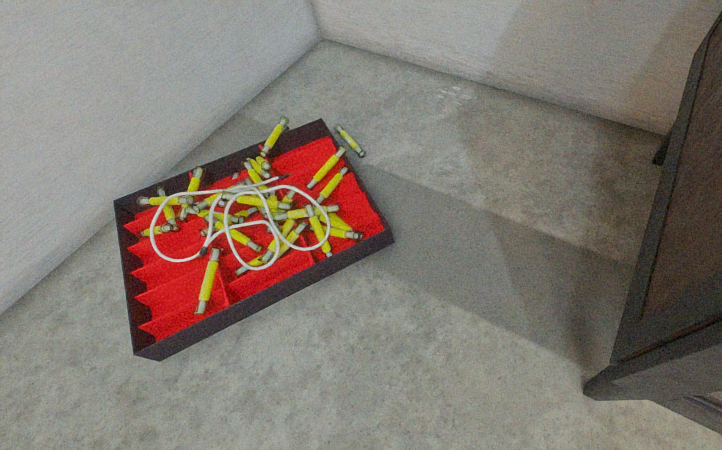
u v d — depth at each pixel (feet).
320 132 2.781
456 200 2.483
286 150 2.746
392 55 3.357
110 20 2.091
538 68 2.770
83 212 2.351
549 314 2.038
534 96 2.986
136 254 2.271
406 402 1.830
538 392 1.829
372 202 2.295
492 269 2.199
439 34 2.943
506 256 2.241
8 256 2.101
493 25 2.667
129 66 2.260
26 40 1.829
